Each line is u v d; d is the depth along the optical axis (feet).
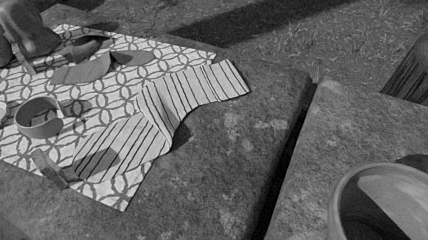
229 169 1.170
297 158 1.202
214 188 1.115
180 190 1.115
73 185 1.143
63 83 1.574
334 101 1.407
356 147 1.215
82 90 1.536
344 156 1.187
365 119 1.319
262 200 1.119
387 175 0.822
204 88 1.500
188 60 1.676
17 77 1.639
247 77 1.559
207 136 1.292
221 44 5.738
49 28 1.839
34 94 1.532
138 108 1.380
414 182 0.793
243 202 1.070
